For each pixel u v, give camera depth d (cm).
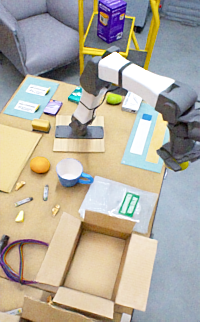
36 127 103.7
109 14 136.4
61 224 69.8
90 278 78.5
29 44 195.1
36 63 194.7
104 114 113.0
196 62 265.3
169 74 253.9
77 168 91.1
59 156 100.9
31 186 93.8
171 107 54.2
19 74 244.2
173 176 195.1
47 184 94.5
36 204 90.3
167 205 182.8
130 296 65.9
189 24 295.9
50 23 206.1
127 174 98.1
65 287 71.7
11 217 87.6
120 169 99.1
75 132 101.2
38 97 115.9
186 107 55.0
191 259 164.5
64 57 205.0
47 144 103.5
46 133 106.3
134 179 97.2
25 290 76.5
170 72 255.5
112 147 104.2
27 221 87.1
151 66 258.8
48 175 96.4
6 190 91.3
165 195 186.7
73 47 203.6
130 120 111.9
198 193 188.7
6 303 74.5
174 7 290.9
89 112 84.1
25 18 212.3
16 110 111.4
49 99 115.5
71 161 89.1
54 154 101.3
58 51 199.2
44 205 90.3
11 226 86.0
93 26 160.4
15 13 203.3
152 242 73.4
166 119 57.9
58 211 89.4
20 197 91.4
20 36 171.1
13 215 87.9
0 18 169.8
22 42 175.7
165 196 186.3
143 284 67.6
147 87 56.6
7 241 83.1
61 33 201.2
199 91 243.6
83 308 59.2
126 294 66.0
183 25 298.4
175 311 149.2
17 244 83.1
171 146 66.1
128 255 70.9
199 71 258.3
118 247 83.6
